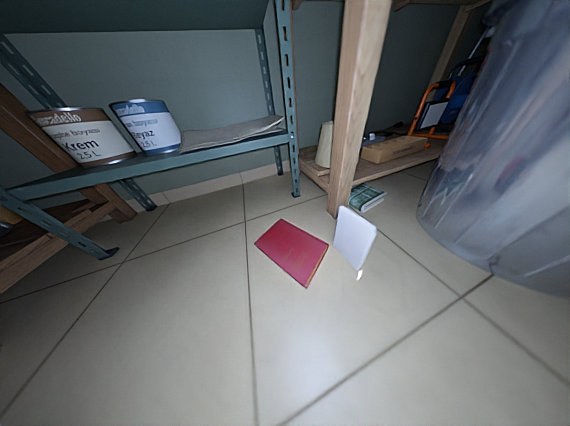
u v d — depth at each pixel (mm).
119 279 413
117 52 467
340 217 327
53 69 442
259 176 896
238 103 657
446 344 227
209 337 274
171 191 757
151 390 228
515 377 194
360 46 240
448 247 351
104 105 518
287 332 265
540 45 185
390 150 497
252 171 861
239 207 653
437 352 221
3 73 417
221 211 645
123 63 483
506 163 230
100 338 297
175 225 601
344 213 308
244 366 236
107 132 434
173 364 250
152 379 238
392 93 920
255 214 590
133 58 485
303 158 684
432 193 377
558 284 240
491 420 172
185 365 247
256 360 240
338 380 212
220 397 213
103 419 211
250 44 567
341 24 636
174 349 266
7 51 399
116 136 457
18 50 406
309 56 657
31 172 543
